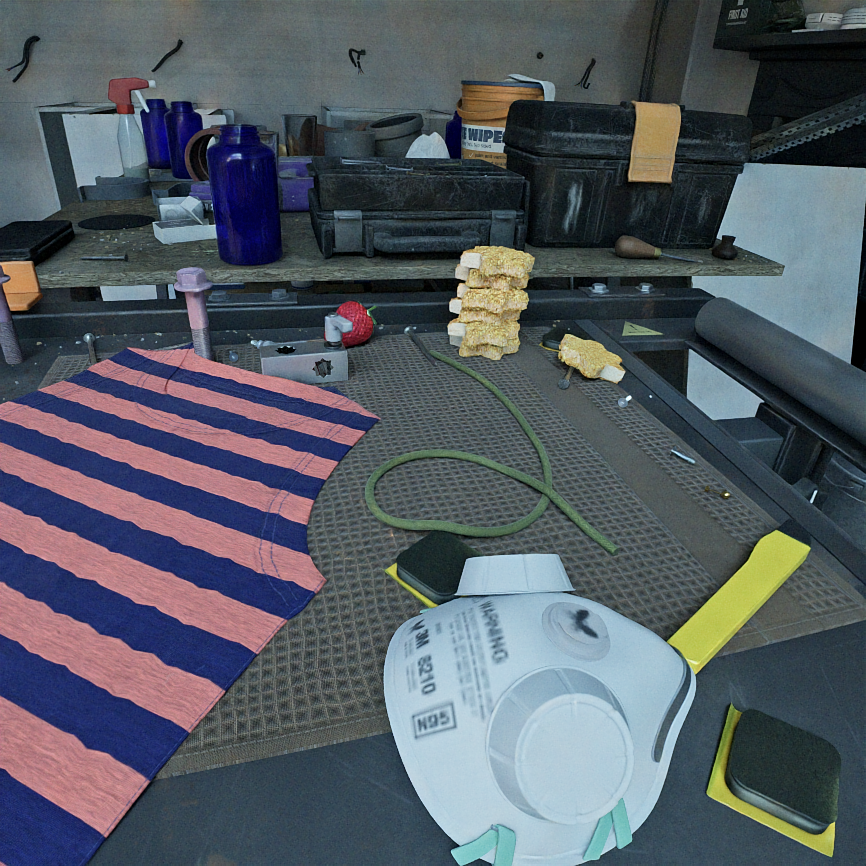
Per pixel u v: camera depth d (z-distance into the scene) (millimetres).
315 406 433
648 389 492
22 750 204
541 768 168
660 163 911
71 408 416
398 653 215
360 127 1555
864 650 265
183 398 437
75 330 538
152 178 1457
